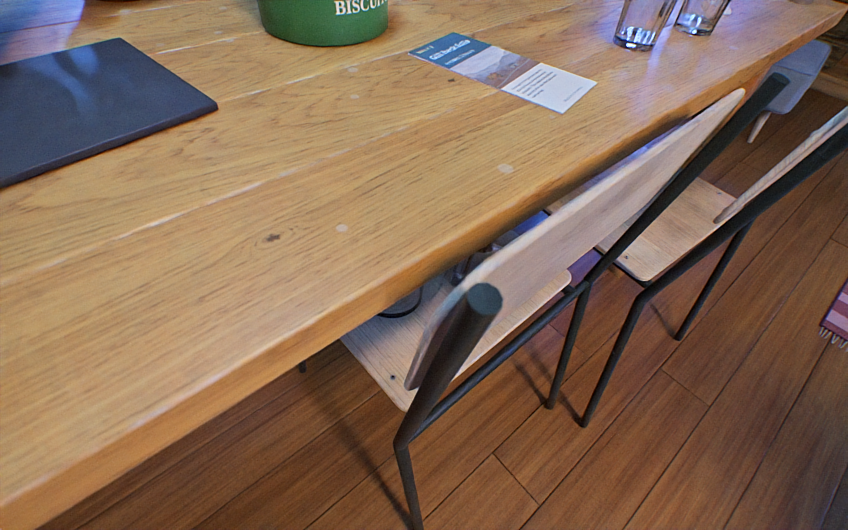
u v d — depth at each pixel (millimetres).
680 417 1025
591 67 506
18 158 307
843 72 2331
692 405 1048
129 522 808
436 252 290
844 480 950
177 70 431
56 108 354
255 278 260
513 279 293
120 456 203
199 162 333
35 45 447
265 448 913
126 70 406
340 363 1059
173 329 233
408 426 403
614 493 900
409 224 301
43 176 309
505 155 368
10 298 239
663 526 865
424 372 329
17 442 189
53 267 255
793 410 1057
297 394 998
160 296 246
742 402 1062
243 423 946
